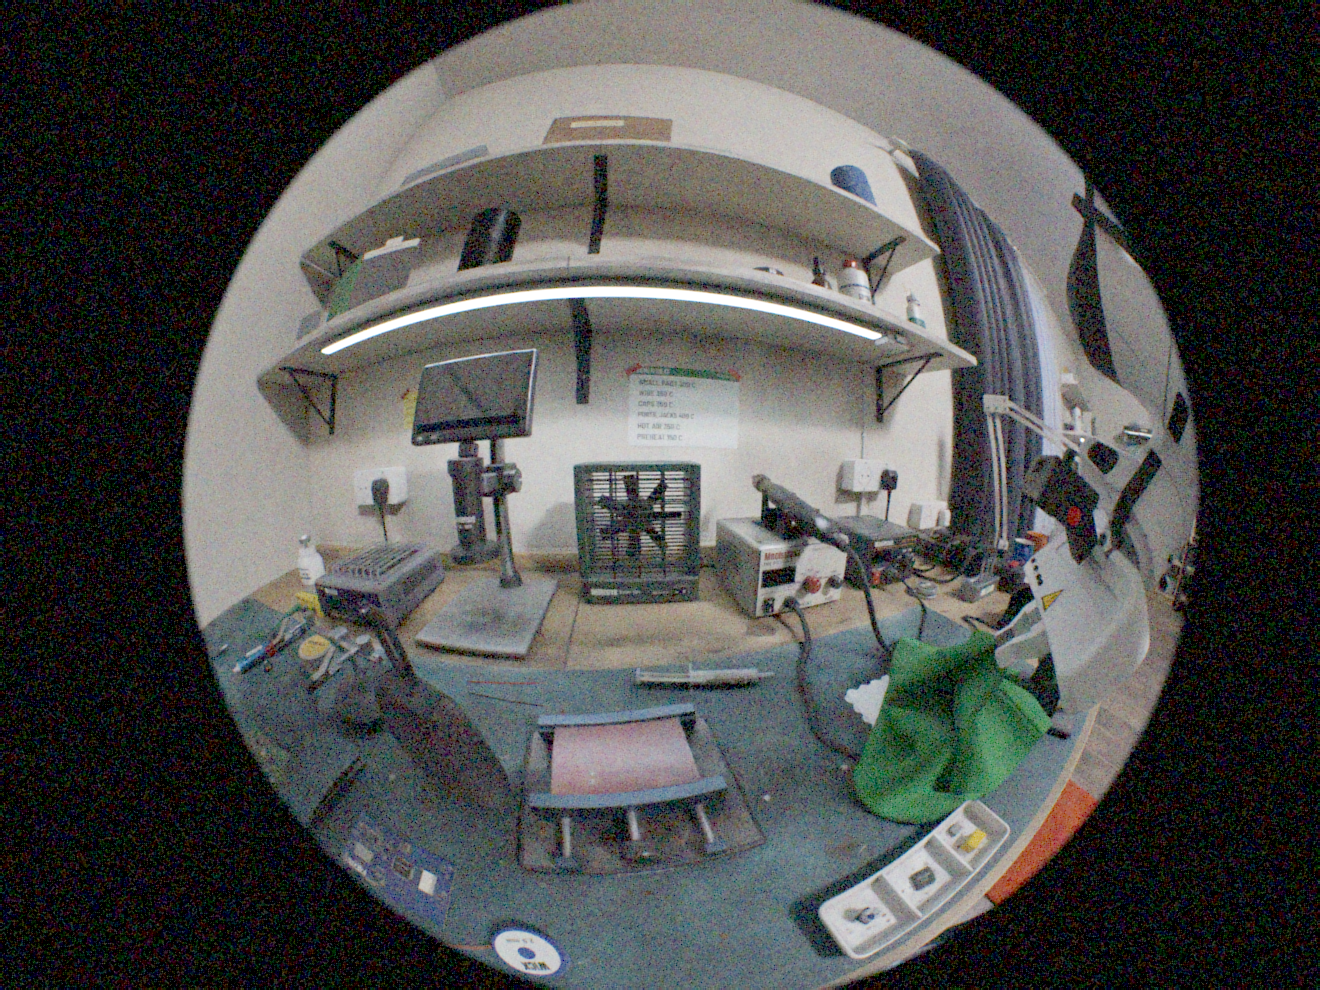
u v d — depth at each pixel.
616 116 0.265
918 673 0.178
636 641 0.339
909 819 0.085
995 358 0.604
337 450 0.397
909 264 0.545
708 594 0.466
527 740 0.175
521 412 0.311
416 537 0.485
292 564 0.288
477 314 0.355
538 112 0.314
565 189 0.378
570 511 0.554
